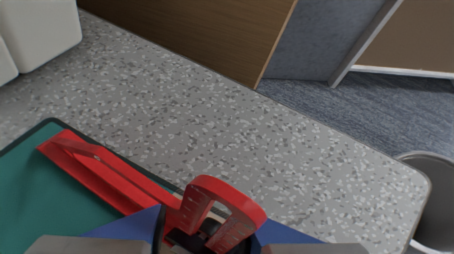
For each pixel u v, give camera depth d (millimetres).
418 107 1307
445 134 1244
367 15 988
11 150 185
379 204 206
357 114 1228
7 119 199
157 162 200
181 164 201
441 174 830
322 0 929
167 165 199
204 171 201
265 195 198
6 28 175
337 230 192
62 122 201
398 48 1118
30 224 163
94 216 171
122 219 114
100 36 254
